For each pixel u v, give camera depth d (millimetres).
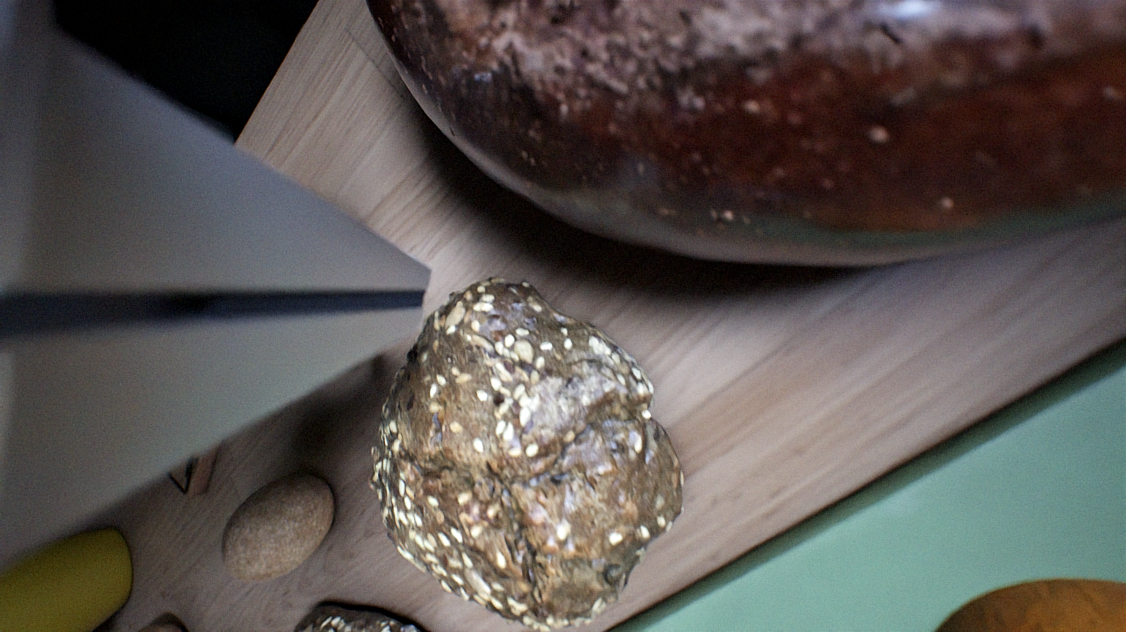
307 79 177
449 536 90
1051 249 81
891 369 91
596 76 51
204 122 1001
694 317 109
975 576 79
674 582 110
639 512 94
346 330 51
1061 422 75
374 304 56
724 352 106
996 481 78
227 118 1058
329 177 170
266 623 182
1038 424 76
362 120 163
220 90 983
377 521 155
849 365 95
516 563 86
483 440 92
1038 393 80
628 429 100
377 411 156
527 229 131
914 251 57
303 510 143
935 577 82
